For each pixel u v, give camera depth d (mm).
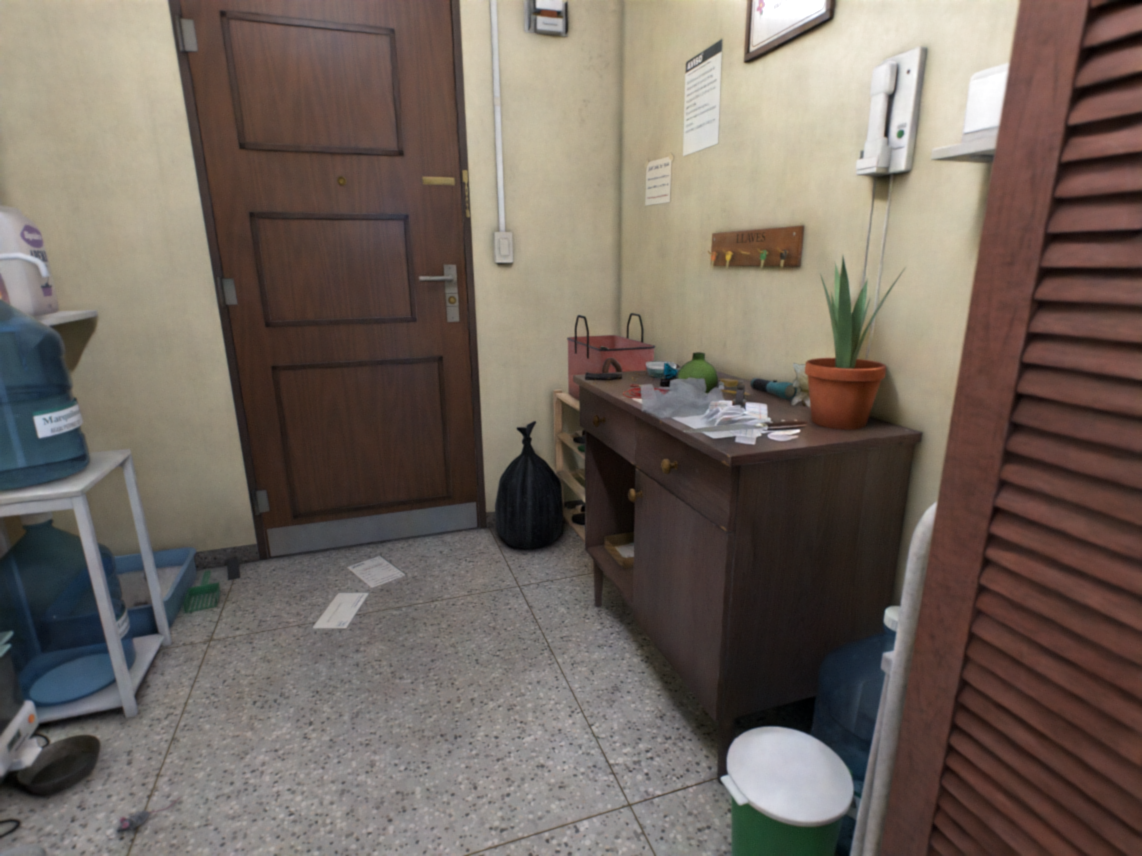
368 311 2354
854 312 1228
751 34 1646
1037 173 490
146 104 1978
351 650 1884
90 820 1313
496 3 2229
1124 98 436
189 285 2143
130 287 2089
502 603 2137
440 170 2310
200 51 1988
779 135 1592
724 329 1921
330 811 1330
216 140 2062
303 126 2132
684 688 1704
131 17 1912
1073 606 504
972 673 595
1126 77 440
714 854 1226
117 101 1952
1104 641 480
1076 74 460
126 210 2031
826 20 1389
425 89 2225
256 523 2418
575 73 2378
